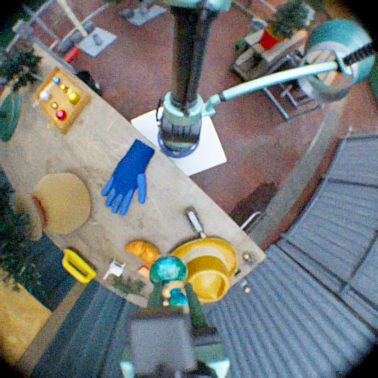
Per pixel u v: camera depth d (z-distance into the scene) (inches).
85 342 9.57
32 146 11.49
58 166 12.60
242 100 42.98
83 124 11.98
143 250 13.77
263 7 28.12
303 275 31.98
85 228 14.44
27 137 11.06
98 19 27.10
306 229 45.44
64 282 15.61
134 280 16.47
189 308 4.78
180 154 19.05
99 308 16.90
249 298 43.39
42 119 10.94
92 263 15.57
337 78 39.32
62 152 12.33
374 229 16.55
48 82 9.49
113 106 40.43
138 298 17.42
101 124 12.24
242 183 49.44
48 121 11.17
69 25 24.66
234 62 34.17
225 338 33.31
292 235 50.59
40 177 12.54
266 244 56.65
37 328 4.52
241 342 28.17
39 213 6.87
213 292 13.14
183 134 8.36
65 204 9.57
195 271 12.28
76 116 11.63
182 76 4.53
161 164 13.64
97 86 33.76
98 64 35.12
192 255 14.54
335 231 31.34
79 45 30.18
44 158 12.13
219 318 44.17
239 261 16.90
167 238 15.30
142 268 15.47
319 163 50.64
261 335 25.77
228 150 46.66
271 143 47.08
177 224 15.02
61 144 12.11
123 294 17.12
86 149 12.63
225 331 36.44
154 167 13.65
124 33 32.16
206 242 15.62
